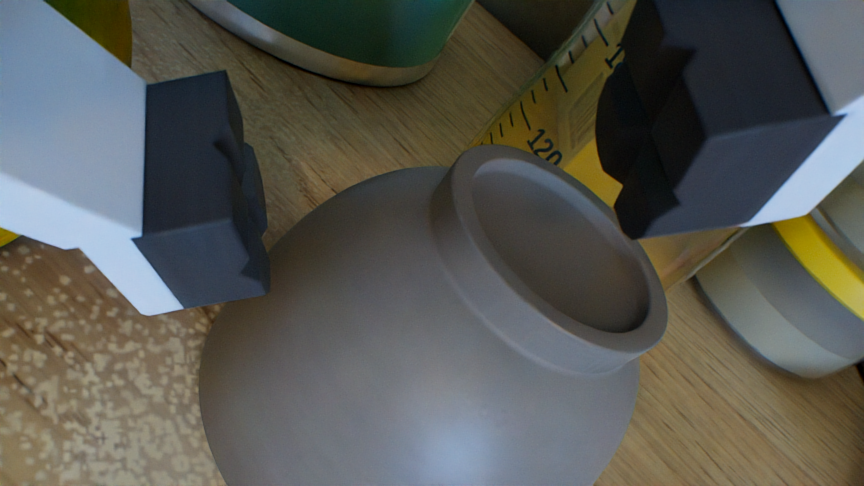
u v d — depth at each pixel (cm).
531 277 8.1
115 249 5.5
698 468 16.8
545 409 7.9
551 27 28.7
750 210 5.5
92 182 5.0
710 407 18.6
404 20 18.3
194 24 18.0
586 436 8.2
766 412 19.9
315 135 17.5
